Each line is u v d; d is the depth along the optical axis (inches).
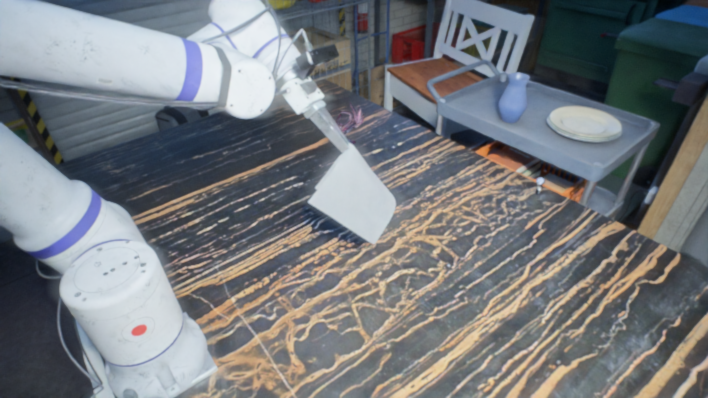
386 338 36.30
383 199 38.24
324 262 43.77
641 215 89.40
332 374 33.81
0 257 91.50
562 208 49.42
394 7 160.95
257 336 36.89
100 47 21.05
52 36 19.59
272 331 37.25
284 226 48.53
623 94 96.17
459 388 32.51
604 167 49.65
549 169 71.22
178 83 24.31
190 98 25.63
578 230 46.30
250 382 33.48
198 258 44.83
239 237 47.28
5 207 26.06
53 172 28.48
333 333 36.89
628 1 129.01
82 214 29.33
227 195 53.72
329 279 41.89
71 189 29.55
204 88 25.43
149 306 27.88
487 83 72.45
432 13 134.11
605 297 38.90
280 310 39.05
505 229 46.85
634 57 90.86
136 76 22.71
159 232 48.41
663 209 67.54
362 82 137.30
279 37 31.63
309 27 132.23
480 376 33.22
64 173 59.30
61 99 104.21
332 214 36.07
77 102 106.84
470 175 55.45
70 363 70.26
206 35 30.51
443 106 64.96
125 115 115.78
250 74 26.47
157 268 28.54
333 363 34.59
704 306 37.62
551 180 67.32
